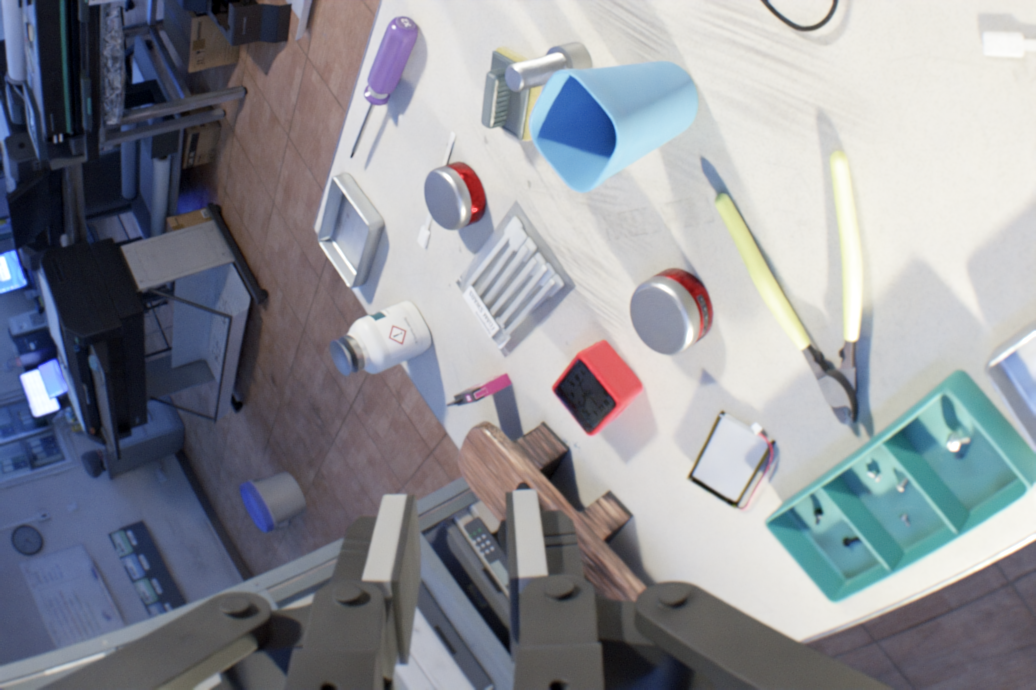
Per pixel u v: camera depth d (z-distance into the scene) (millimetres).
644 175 562
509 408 754
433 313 834
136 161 4191
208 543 5820
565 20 598
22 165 3010
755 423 501
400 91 800
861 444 432
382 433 2881
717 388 533
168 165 3574
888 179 403
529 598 110
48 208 3332
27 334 6246
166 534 5762
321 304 3062
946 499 365
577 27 589
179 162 3524
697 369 547
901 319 404
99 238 7064
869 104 408
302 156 2913
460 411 831
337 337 3009
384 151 848
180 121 3347
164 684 86
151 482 6080
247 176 3416
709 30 493
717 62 493
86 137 2825
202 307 3395
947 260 375
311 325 3195
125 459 5809
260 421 4148
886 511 412
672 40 519
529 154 661
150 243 3521
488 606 1741
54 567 5175
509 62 635
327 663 89
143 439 5738
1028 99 325
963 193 364
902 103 390
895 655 1152
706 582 563
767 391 495
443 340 829
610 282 609
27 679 1418
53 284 3176
